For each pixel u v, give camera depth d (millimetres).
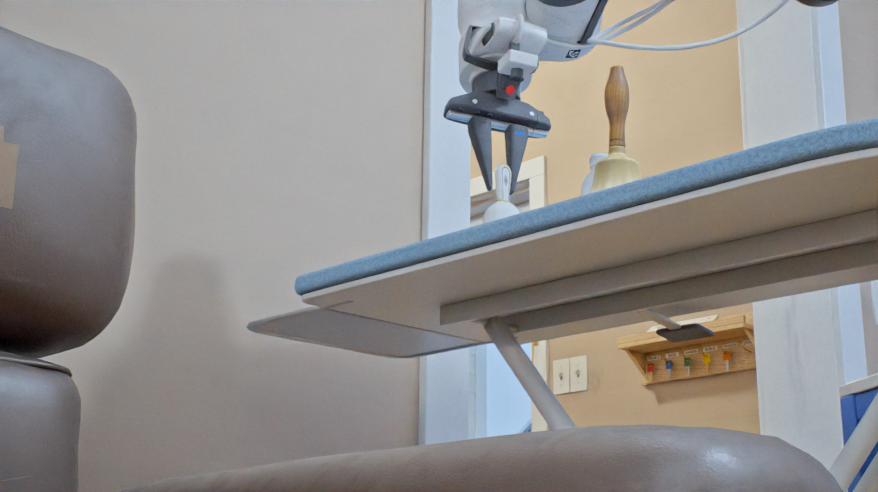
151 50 1822
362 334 1759
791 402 2926
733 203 1185
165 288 1759
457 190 2152
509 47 1550
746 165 1130
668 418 4087
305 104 1991
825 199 1170
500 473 862
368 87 2088
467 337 1760
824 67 3064
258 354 1839
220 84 1890
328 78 2034
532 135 1589
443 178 2136
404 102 2136
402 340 1792
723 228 1259
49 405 1177
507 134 1569
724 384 3964
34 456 1152
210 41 1894
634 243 1314
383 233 2046
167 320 1751
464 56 1576
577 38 1630
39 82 1218
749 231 1267
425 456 942
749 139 3154
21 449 1144
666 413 4097
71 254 1207
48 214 1193
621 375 4257
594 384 4331
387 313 1632
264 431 1820
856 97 3177
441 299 1556
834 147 1077
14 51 1210
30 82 1210
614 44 1636
